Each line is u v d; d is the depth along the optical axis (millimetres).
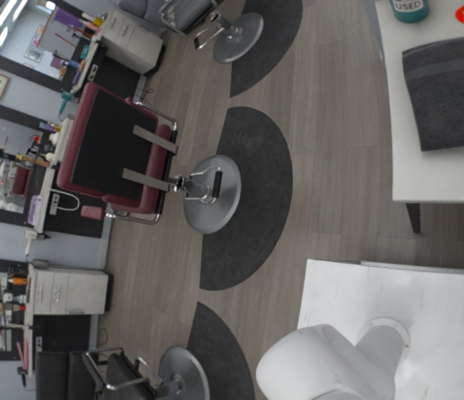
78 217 2547
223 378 1424
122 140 1036
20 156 1815
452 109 327
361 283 558
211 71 2225
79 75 2308
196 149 2091
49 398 1145
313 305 621
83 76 2233
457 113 321
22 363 1768
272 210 1490
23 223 2103
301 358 228
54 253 2355
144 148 1140
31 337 1820
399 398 422
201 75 2315
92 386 1328
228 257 1622
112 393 1293
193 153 2105
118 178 1030
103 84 2713
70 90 2423
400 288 497
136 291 2236
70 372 1248
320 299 613
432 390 382
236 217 1652
